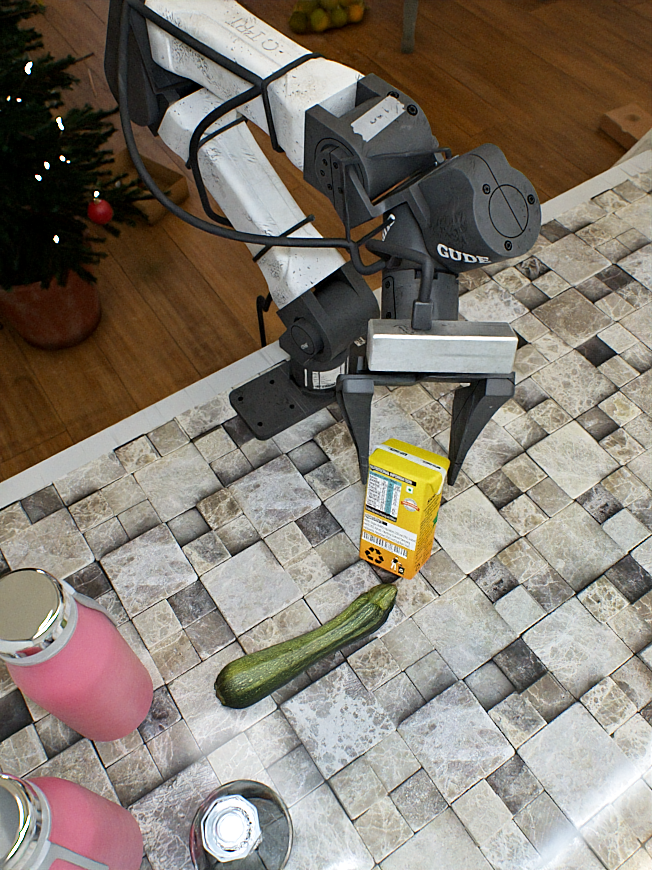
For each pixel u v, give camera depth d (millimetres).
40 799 382
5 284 1545
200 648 631
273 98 512
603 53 2724
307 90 496
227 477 727
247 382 780
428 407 773
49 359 1919
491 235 444
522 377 794
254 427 748
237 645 633
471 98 2568
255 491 718
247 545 685
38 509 708
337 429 758
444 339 434
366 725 595
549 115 2508
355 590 660
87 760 582
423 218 474
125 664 521
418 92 2591
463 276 881
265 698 608
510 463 733
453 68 2675
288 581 665
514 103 2549
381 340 434
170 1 542
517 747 585
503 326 448
